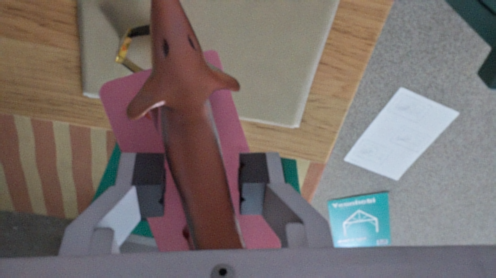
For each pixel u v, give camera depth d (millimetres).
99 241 123
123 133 180
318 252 117
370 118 1320
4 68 386
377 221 1595
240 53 371
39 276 107
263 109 406
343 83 391
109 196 136
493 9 308
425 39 1162
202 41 365
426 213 1573
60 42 370
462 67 1213
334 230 1630
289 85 390
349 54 373
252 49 369
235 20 353
